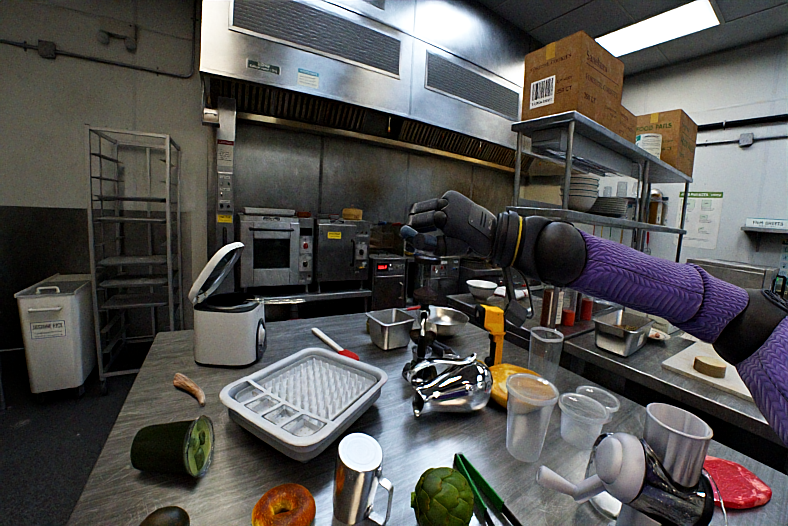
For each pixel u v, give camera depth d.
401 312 1.310
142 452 0.516
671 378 0.970
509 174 5.206
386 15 2.403
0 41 2.010
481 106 3.047
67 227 2.384
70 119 2.310
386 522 0.488
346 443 0.518
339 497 0.492
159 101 2.630
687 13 2.597
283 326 1.333
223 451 0.619
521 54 3.283
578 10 2.820
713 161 3.161
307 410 0.715
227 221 2.388
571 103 1.227
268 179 3.237
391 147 3.933
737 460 0.662
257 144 3.132
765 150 2.790
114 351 2.662
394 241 3.566
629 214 1.998
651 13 2.690
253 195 3.177
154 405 0.727
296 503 0.491
